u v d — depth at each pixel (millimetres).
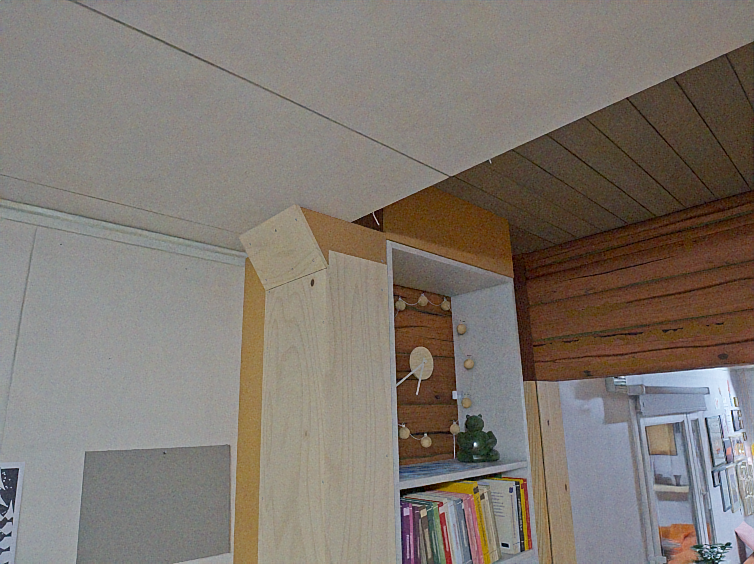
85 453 1156
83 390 1190
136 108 819
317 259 1246
